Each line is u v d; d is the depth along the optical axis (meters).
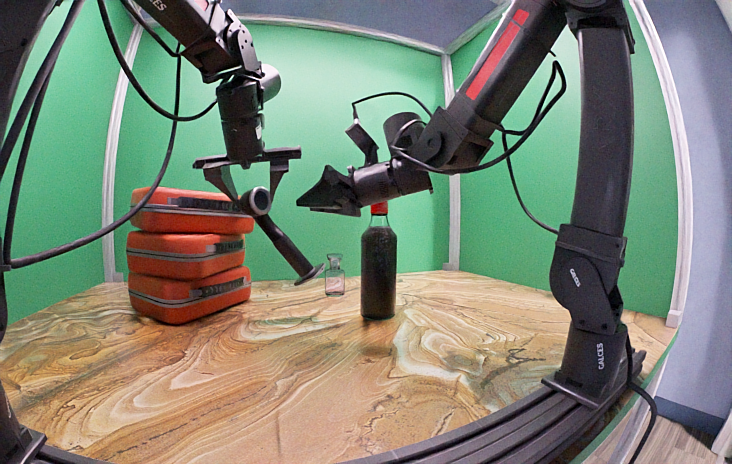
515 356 0.329
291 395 0.268
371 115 0.935
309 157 0.878
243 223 0.564
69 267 0.479
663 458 0.407
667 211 0.329
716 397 0.363
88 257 0.574
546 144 0.637
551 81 0.246
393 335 0.441
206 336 0.401
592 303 0.167
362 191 0.399
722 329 0.443
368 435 0.207
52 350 0.235
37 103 0.084
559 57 0.536
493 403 0.235
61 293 0.434
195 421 0.200
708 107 0.481
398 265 0.987
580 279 0.177
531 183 0.701
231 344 0.383
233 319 0.492
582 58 0.165
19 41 0.061
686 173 0.266
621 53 0.132
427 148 0.328
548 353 0.319
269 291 0.719
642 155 0.375
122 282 0.684
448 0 1.090
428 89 1.002
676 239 0.309
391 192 0.394
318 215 0.895
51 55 0.060
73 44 0.360
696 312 0.606
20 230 0.300
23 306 0.291
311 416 0.233
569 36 0.485
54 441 0.103
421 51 0.990
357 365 0.341
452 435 0.165
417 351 0.378
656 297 0.347
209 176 0.391
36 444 0.070
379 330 0.464
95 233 0.154
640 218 0.394
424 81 0.996
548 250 0.650
